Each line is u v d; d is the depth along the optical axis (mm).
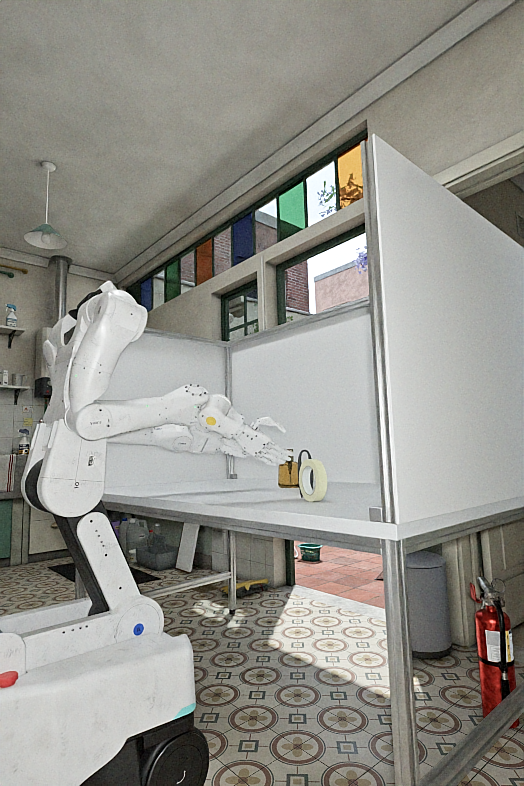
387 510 863
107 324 1074
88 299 1268
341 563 3471
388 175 957
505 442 1217
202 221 3765
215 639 2113
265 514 1103
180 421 1269
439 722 1425
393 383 880
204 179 3309
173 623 2329
